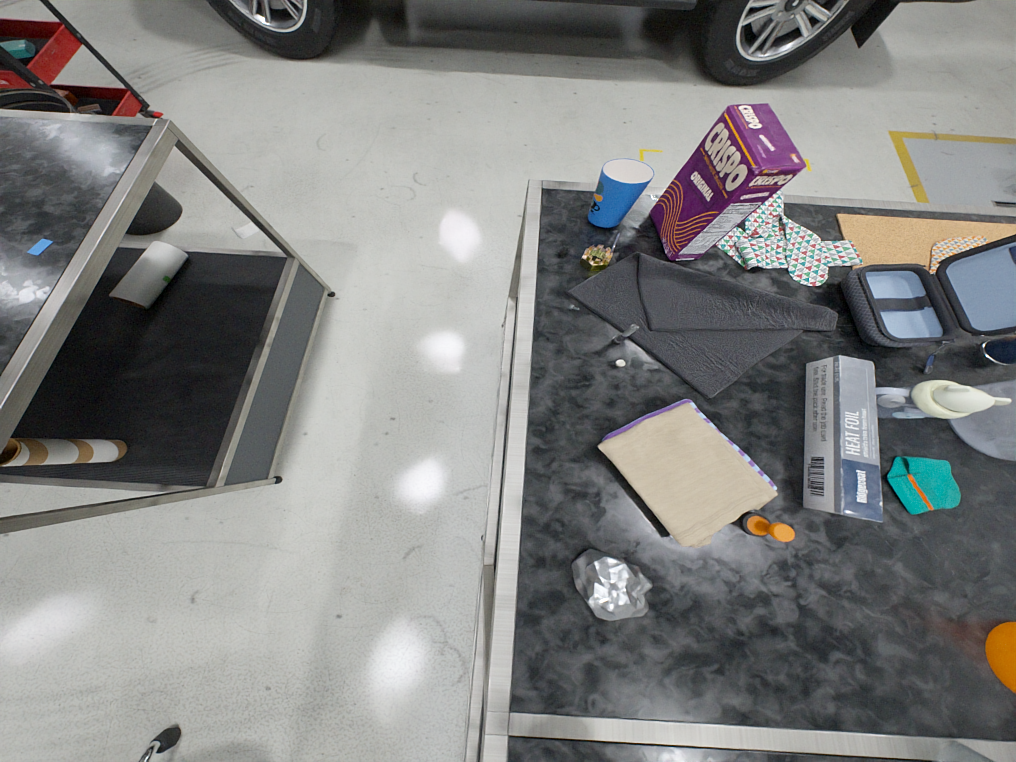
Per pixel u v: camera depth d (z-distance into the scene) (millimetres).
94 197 635
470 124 1870
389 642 1086
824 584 448
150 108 1861
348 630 1094
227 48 2042
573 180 1750
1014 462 506
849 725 400
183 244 1571
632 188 530
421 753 999
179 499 823
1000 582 453
